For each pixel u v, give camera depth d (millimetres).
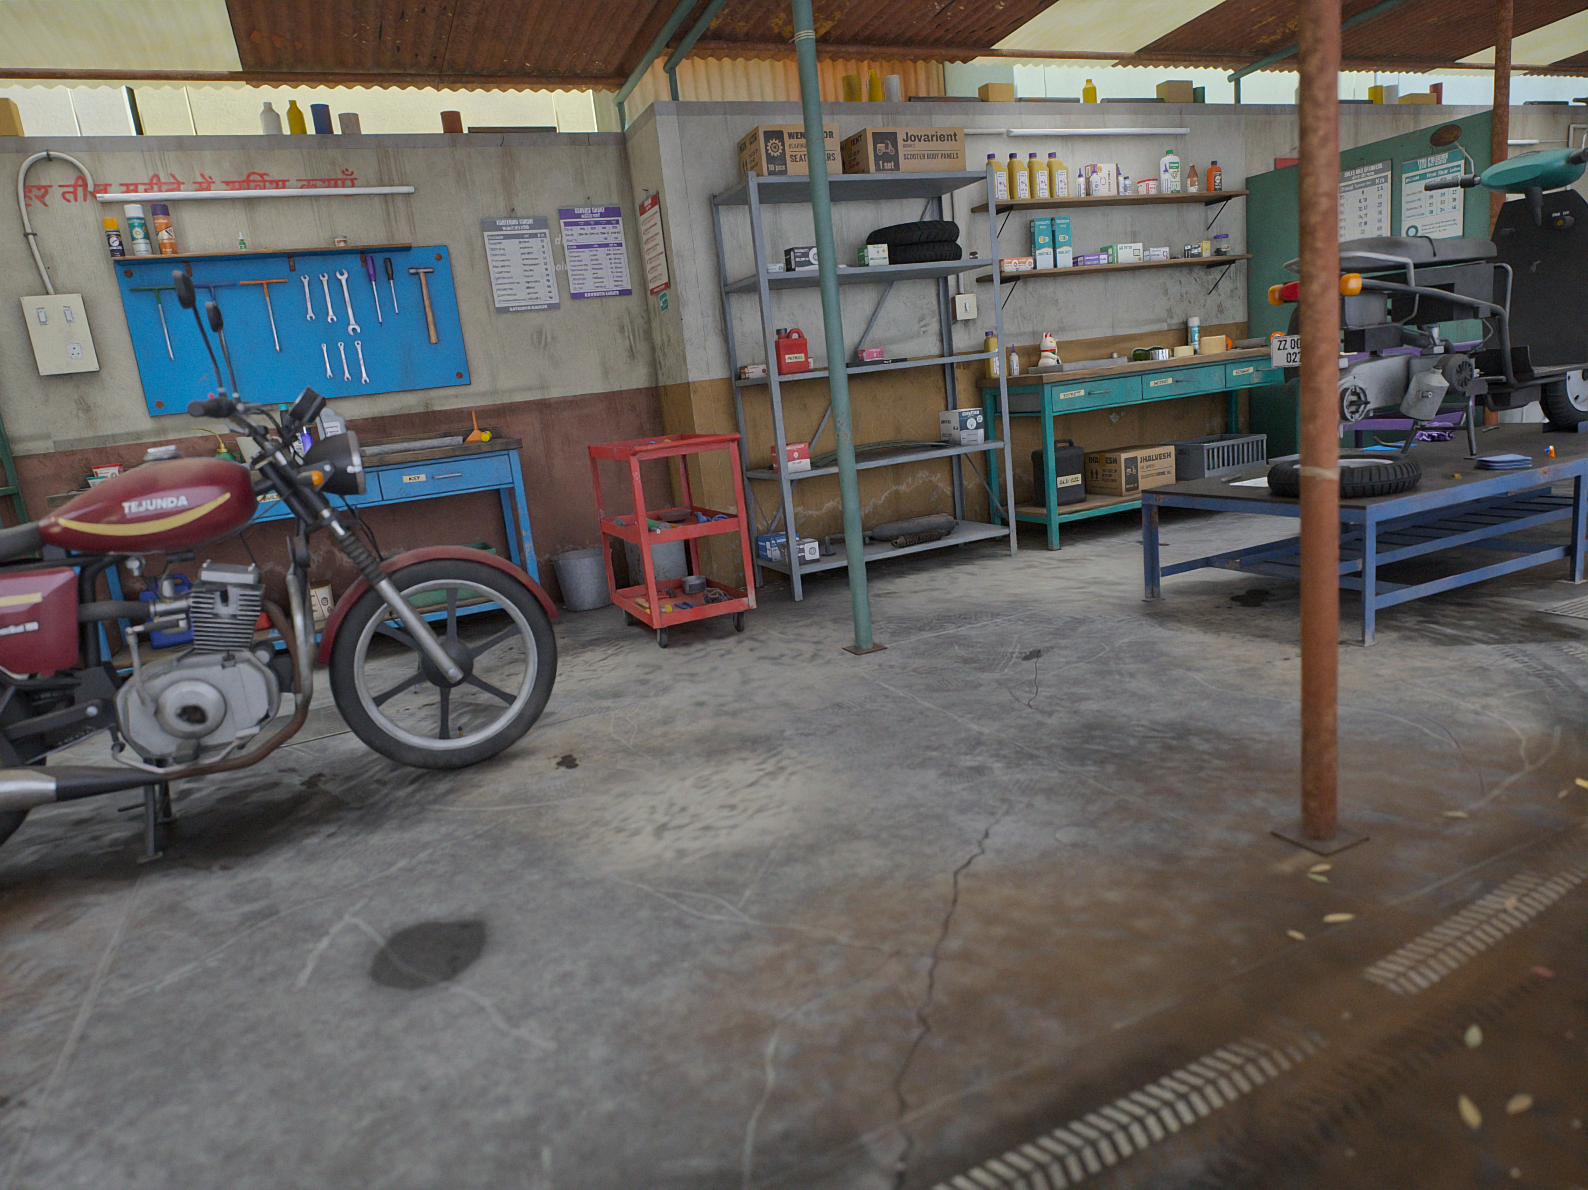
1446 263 3428
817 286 4772
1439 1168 1141
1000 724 2671
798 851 2081
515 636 4359
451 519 4722
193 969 1882
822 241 3234
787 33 4408
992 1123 1283
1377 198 5064
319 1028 1651
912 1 4272
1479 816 1913
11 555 2237
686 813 2331
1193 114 5534
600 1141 1328
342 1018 1672
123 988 1843
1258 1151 1193
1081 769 2328
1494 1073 1272
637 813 2362
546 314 4763
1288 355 3335
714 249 4541
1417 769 2137
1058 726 2610
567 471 4911
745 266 4612
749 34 4384
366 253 4398
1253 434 5571
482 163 4553
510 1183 1273
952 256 4548
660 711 3103
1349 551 3624
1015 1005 1510
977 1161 1225
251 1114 1459
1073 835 2017
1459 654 2811
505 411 4751
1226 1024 1417
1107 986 1531
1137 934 1656
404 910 2018
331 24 3810
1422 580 3620
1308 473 1746
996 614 3816
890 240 4496
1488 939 1538
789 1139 1294
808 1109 1344
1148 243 5536
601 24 4116
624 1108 1385
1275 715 2520
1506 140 4494
